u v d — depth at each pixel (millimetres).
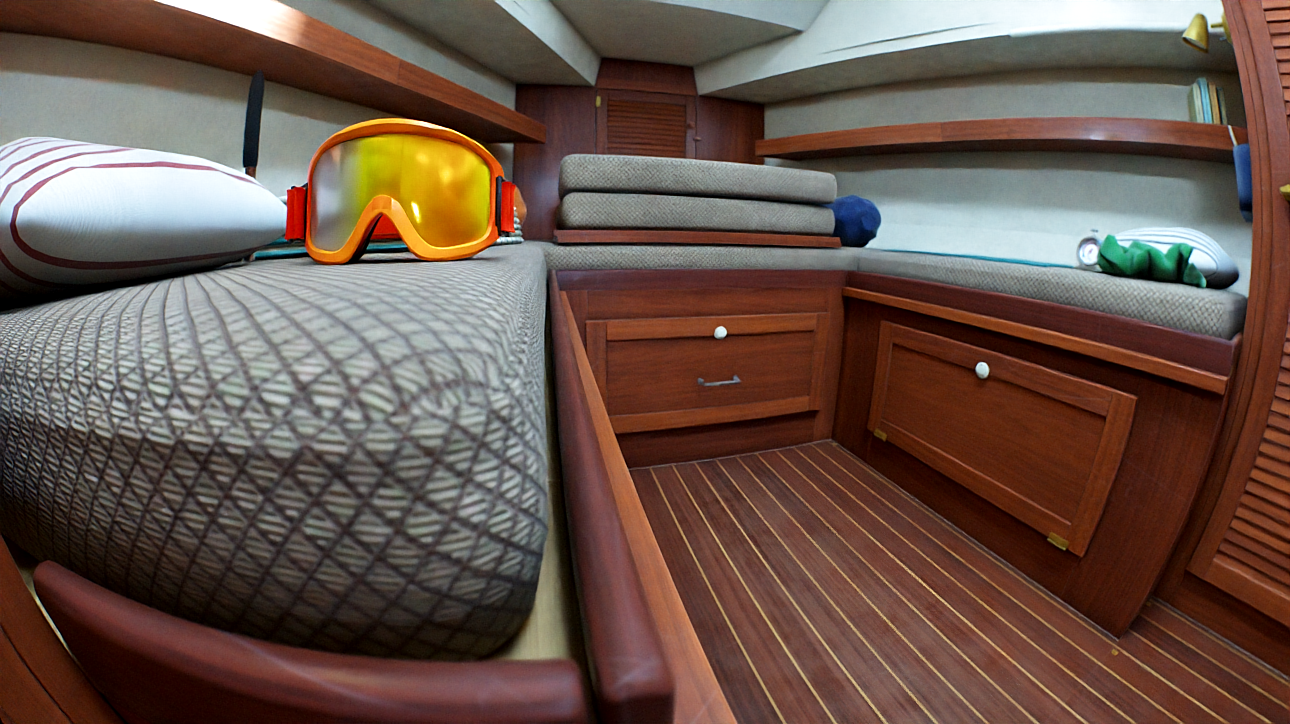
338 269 204
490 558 84
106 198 110
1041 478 605
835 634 574
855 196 1369
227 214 240
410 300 118
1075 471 536
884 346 1062
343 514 68
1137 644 330
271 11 446
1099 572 448
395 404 77
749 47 1615
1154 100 737
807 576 723
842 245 1434
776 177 1167
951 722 359
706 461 1195
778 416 1243
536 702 58
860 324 1181
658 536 863
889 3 1143
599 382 1069
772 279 1164
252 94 364
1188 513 337
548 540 153
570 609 118
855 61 1349
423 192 260
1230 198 577
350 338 82
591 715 81
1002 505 680
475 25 1112
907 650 512
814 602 654
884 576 696
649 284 1079
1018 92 1128
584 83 1734
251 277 167
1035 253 1164
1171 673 232
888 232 1607
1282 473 199
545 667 65
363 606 69
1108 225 956
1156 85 717
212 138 529
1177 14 459
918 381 948
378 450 71
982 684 404
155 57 350
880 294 1073
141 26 262
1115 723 223
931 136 1252
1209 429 307
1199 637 250
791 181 1176
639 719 64
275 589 62
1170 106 695
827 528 869
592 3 1267
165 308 84
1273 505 202
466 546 80
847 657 522
